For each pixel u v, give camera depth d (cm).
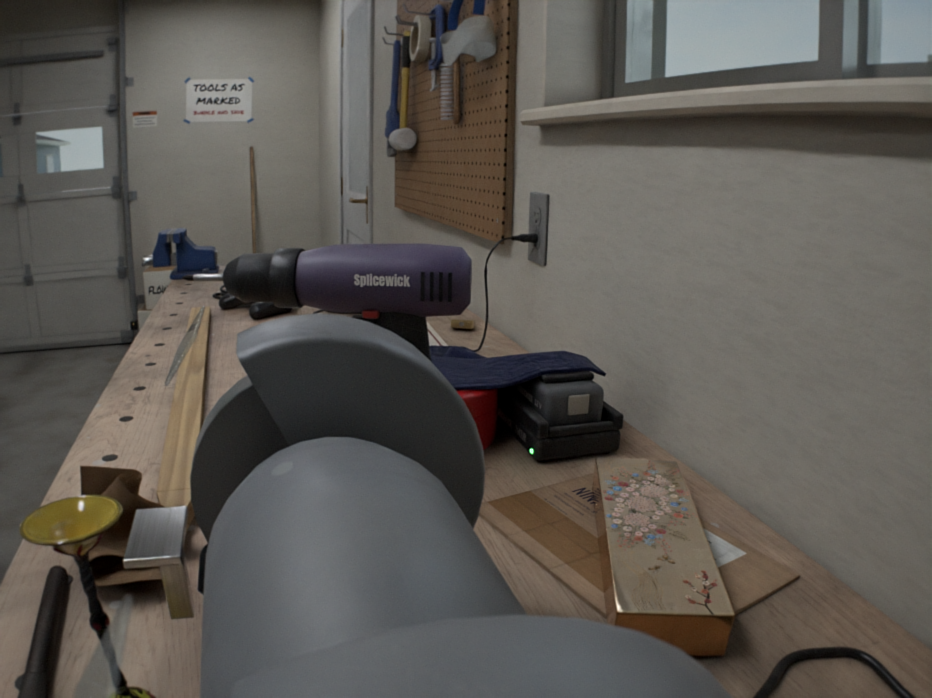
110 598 46.4
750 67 71.8
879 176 45.3
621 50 98.7
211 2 390.4
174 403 80.9
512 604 22.1
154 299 404.3
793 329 56.6
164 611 45.6
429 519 24.7
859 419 49.7
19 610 43.5
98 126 390.1
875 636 42.7
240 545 24.3
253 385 34.1
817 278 53.2
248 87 414.9
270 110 423.9
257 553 22.9
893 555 46.3
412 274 55.0
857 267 48.7
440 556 22.1
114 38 372.0
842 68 58.7
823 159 50.8
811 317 54.3
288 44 413.4
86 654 40.2
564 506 62.0
